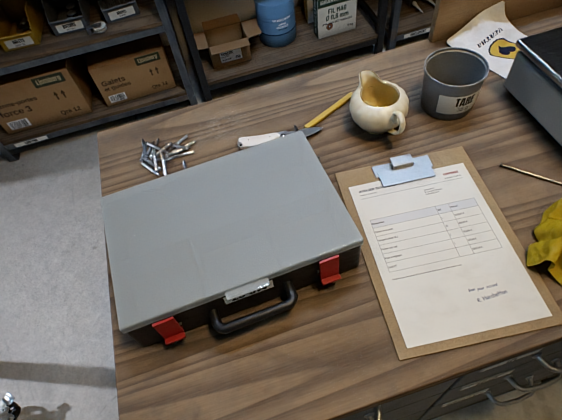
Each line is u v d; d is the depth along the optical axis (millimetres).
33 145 2242
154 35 2086
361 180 732
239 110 866
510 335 565
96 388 1506
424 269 629
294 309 619
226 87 2342
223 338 606
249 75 2183
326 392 552
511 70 771
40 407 1489
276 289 608
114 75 2044
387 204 699
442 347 566
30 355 1599
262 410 548
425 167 729
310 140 800
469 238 649
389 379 553
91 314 1667
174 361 595
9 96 1969
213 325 578
